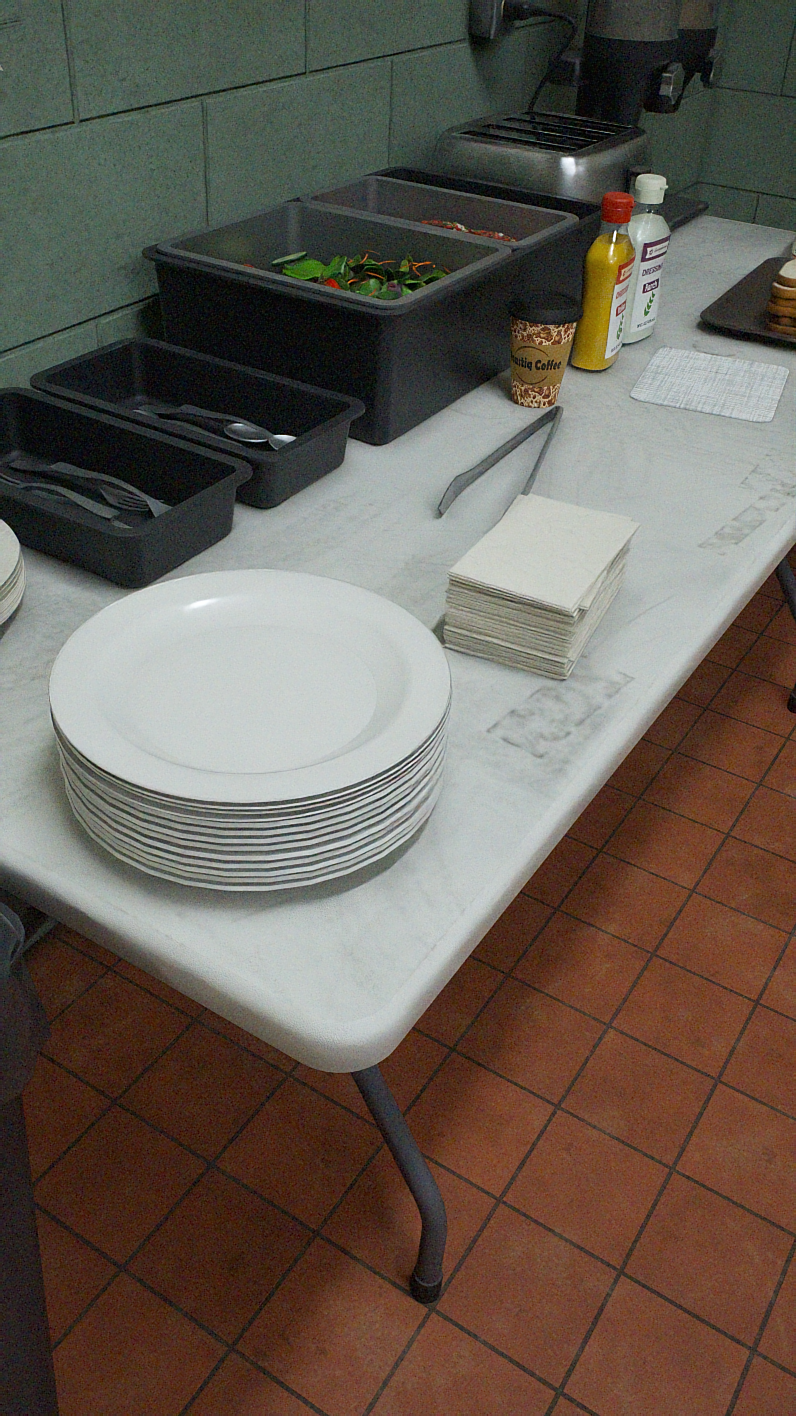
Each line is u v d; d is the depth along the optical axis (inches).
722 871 72.91
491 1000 64.34
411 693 30.64
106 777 28.10
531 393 54.46
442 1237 48.71
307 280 53.56
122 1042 61.33
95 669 31.05
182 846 28.24
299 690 31.59
